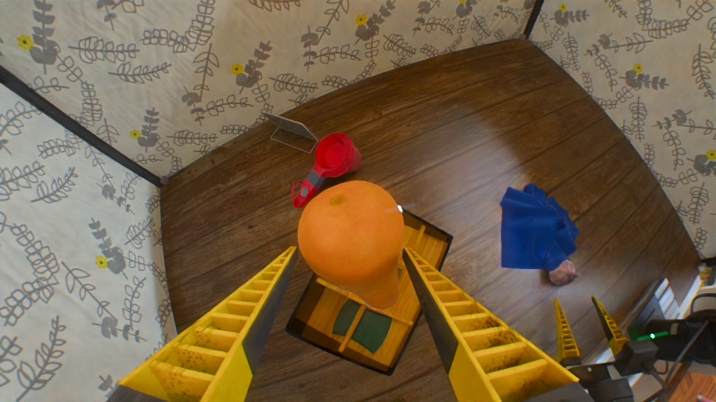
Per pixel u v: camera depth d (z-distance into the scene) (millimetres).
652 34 287
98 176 360
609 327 252
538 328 368
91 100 298
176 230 523
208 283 465
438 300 93
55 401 125
